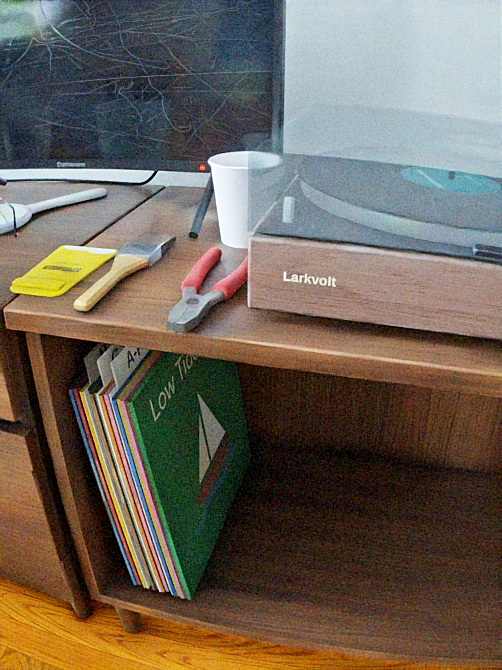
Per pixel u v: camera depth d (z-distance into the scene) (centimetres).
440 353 47.6
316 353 48.1
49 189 89.5
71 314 52.7
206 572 81.1
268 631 72.4
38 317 53.1
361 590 78.3
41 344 57.7
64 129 74.4
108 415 64.5
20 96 73.3
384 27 74.0
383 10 72.8
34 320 53.4
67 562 73.7
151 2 63.8
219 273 60.6
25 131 75.7
